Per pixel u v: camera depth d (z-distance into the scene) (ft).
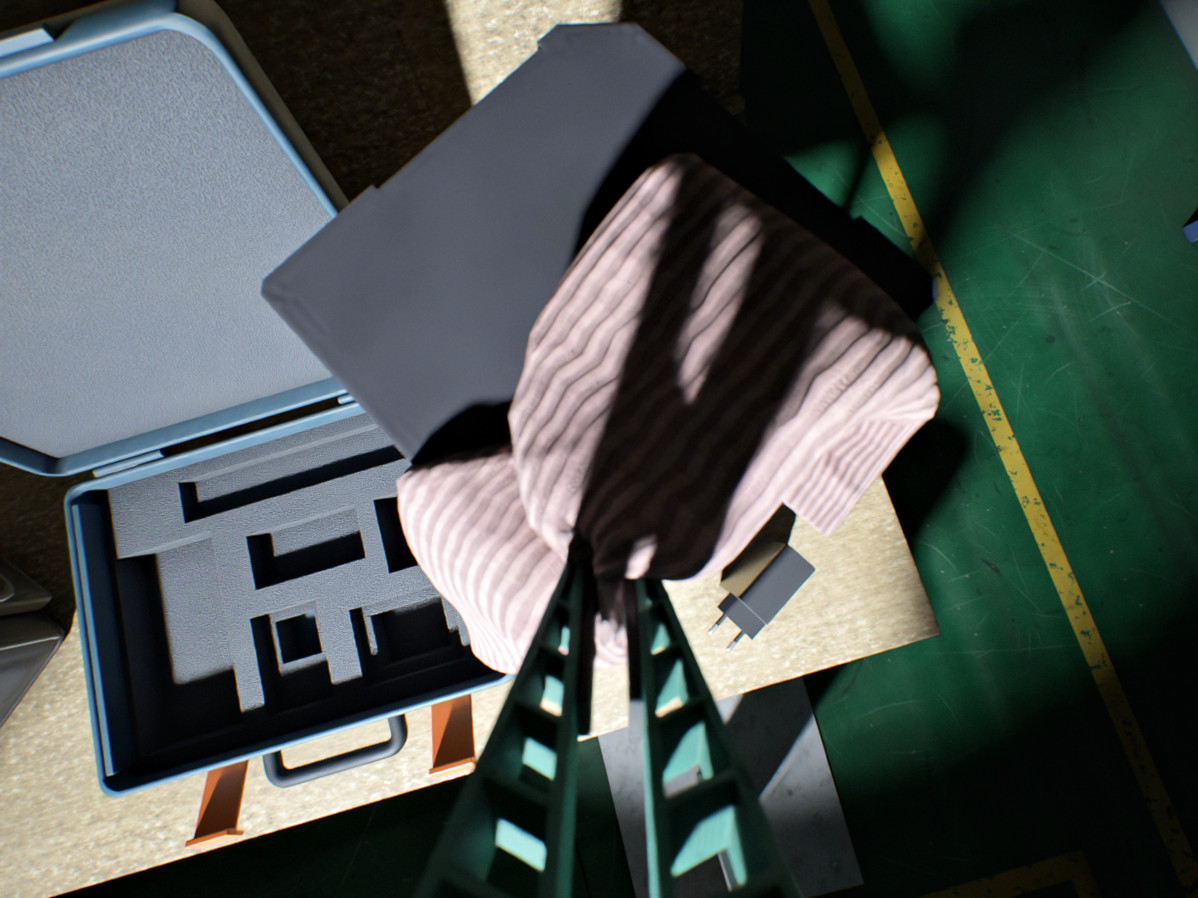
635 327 0.333
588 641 0.250
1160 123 4.467
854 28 4.737
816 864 3.713
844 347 0.292
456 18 1.377
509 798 0.182
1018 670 3.878
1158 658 3.847
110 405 1.325
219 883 3.912
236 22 1.286
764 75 4.708
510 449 0.364
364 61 1.402
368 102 1.476
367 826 3.924
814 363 0.291
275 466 1.551
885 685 3.905
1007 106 4.555
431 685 1.400
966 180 4.471
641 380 0.323
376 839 3.908
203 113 0.834
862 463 0.367
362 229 0.413
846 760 3.841
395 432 0.387
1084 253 4.328
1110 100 4.519
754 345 0.305
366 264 0.408
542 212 0.408
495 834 0.199
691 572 0.282
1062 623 3.913
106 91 0.779
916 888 3.698
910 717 3.865
